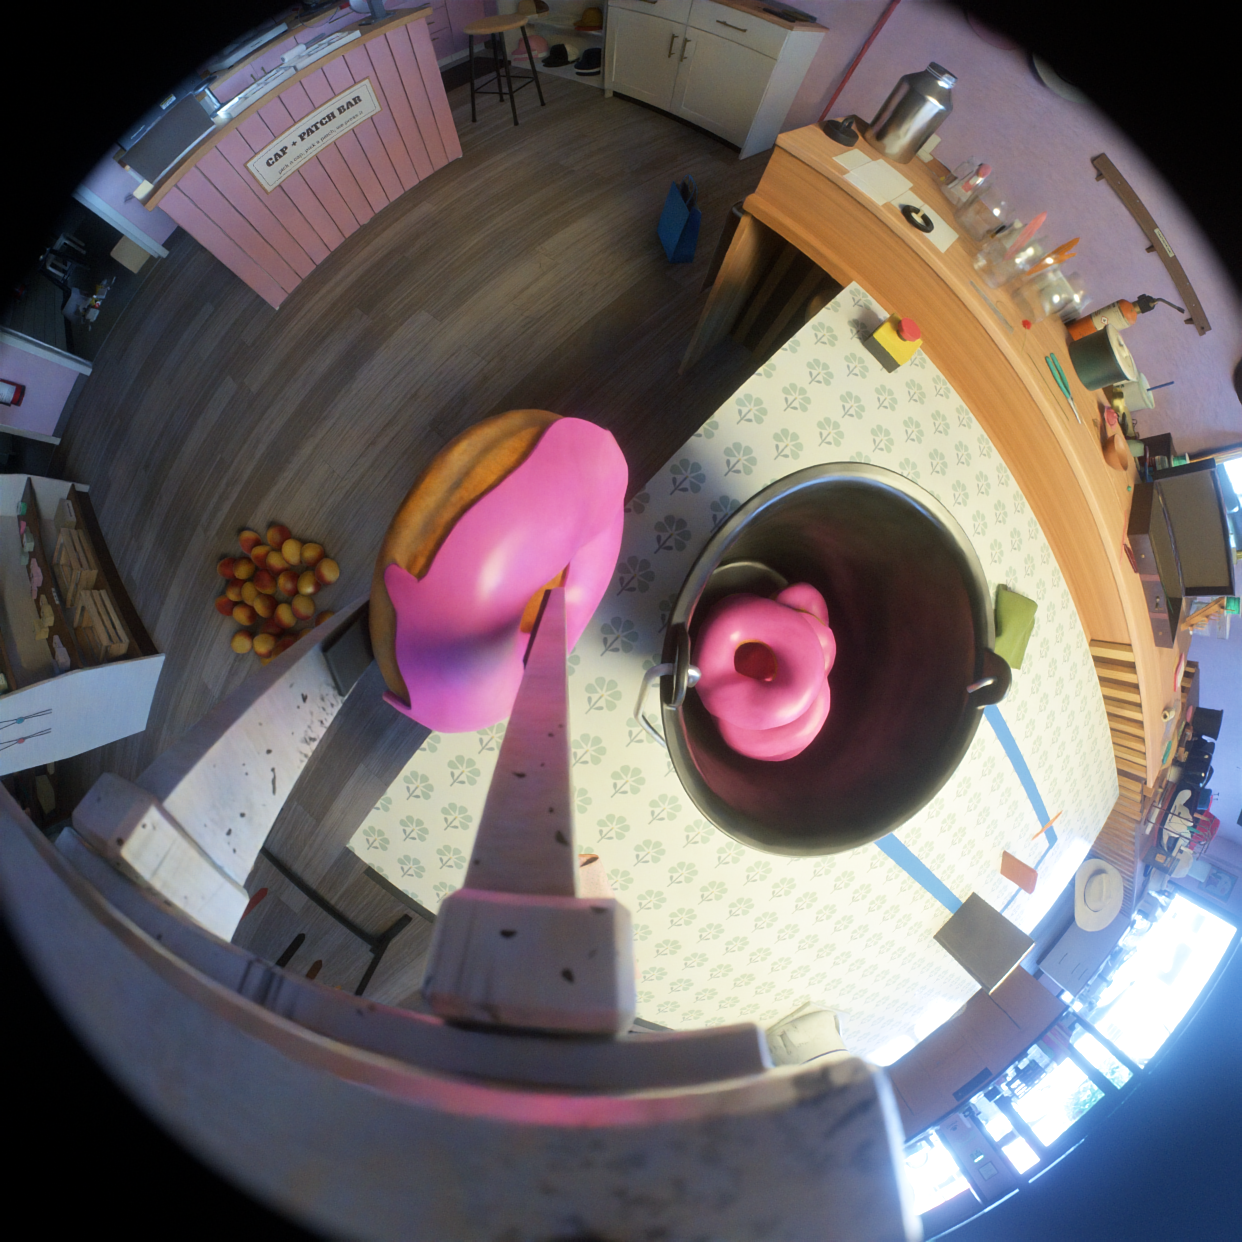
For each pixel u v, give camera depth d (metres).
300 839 1.339
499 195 1.202
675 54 0.735
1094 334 0.345
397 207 1.160
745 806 0.295
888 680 0.382
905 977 0.627
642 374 1.323
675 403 1.339
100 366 0.969
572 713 0.514
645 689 0.252
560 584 0.141
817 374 0.507
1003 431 0.560
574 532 0.087
